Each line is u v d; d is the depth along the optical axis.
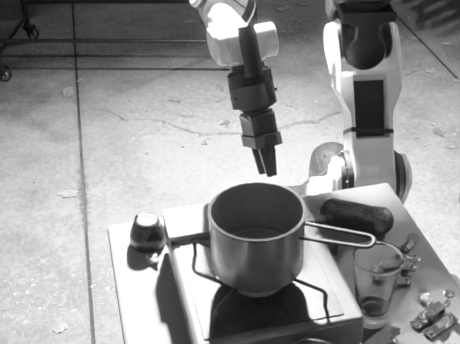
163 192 2.838
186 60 3.757
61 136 3.183
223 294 1.233
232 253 1.147
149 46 3.901
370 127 1.888
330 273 1.272
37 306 2.349
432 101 3.374
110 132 3.202
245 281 1.169
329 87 3.498
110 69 3.692
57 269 2.490
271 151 1.474
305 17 4.176
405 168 1.857
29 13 4.303
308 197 1.578
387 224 1.443
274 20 4.149
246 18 1.673
